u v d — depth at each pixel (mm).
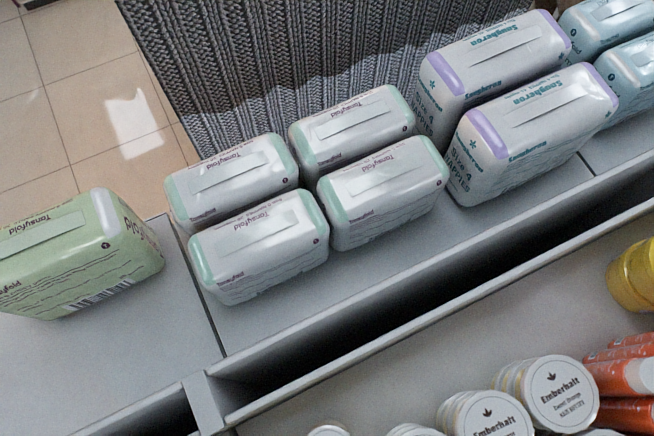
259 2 1035
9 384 907
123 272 875
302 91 1378
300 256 841
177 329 945
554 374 601
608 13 980
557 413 585
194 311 958
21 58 2933
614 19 979
